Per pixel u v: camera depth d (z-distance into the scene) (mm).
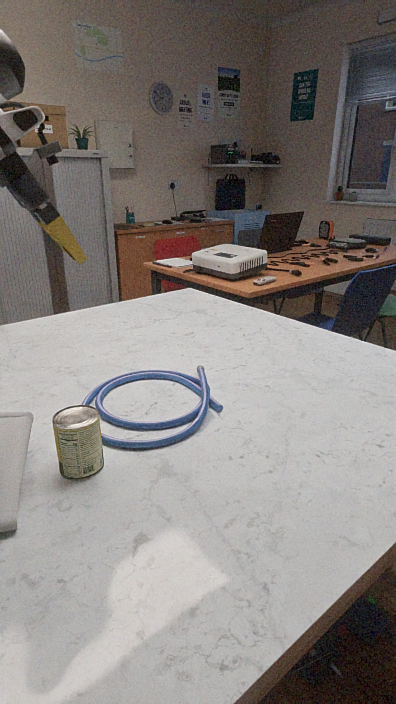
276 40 4393
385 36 3627
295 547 595
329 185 4347
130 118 3766
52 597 527
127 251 3585
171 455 786
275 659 461
